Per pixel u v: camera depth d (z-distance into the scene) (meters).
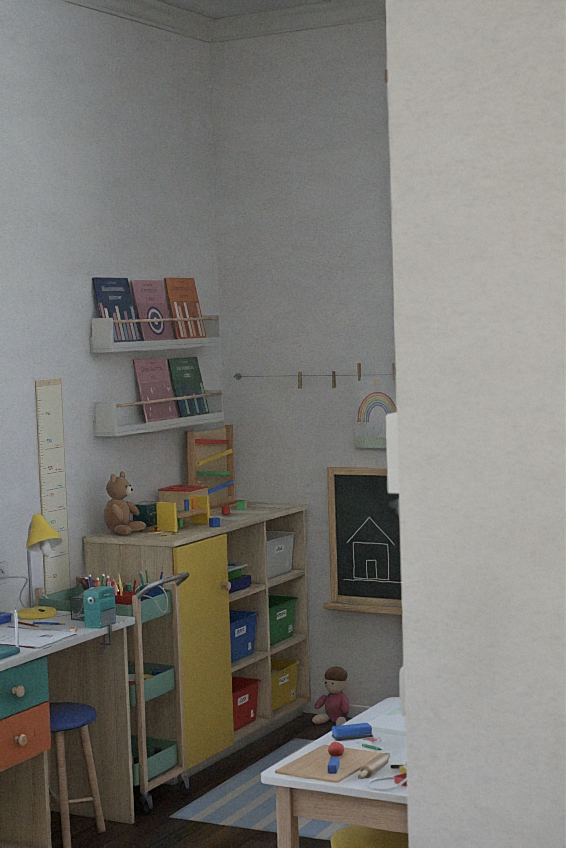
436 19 2.184
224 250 6.340
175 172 6.056
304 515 6.219
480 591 2.227
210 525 5.628
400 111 2.224
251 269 6.284
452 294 2.209
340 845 3.903
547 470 2.160
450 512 2.240
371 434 6.041
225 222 6.326
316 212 6.112
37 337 5.257
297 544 6.233
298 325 6.197
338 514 6.167
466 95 2.172
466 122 2.175
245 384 6.346
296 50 6.093
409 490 2.270
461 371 2.212
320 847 4.716
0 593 5.085
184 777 5.272
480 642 2.234
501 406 2.186
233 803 5.164
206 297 6.280
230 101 6.264
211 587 5.511
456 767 2.271
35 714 4.493
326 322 6.132
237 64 6.233
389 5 2.218
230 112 6.269
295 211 6.159
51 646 4.544
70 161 5.422
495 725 2.234
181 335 5.998
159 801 5.222
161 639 5.359
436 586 2.261
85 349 5.513
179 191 6.084
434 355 2.231
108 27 5.629
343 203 6.049
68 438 5.424
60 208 5.370
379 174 5.960
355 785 3.716
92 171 5.544
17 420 5.161
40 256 5.269
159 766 5.170
